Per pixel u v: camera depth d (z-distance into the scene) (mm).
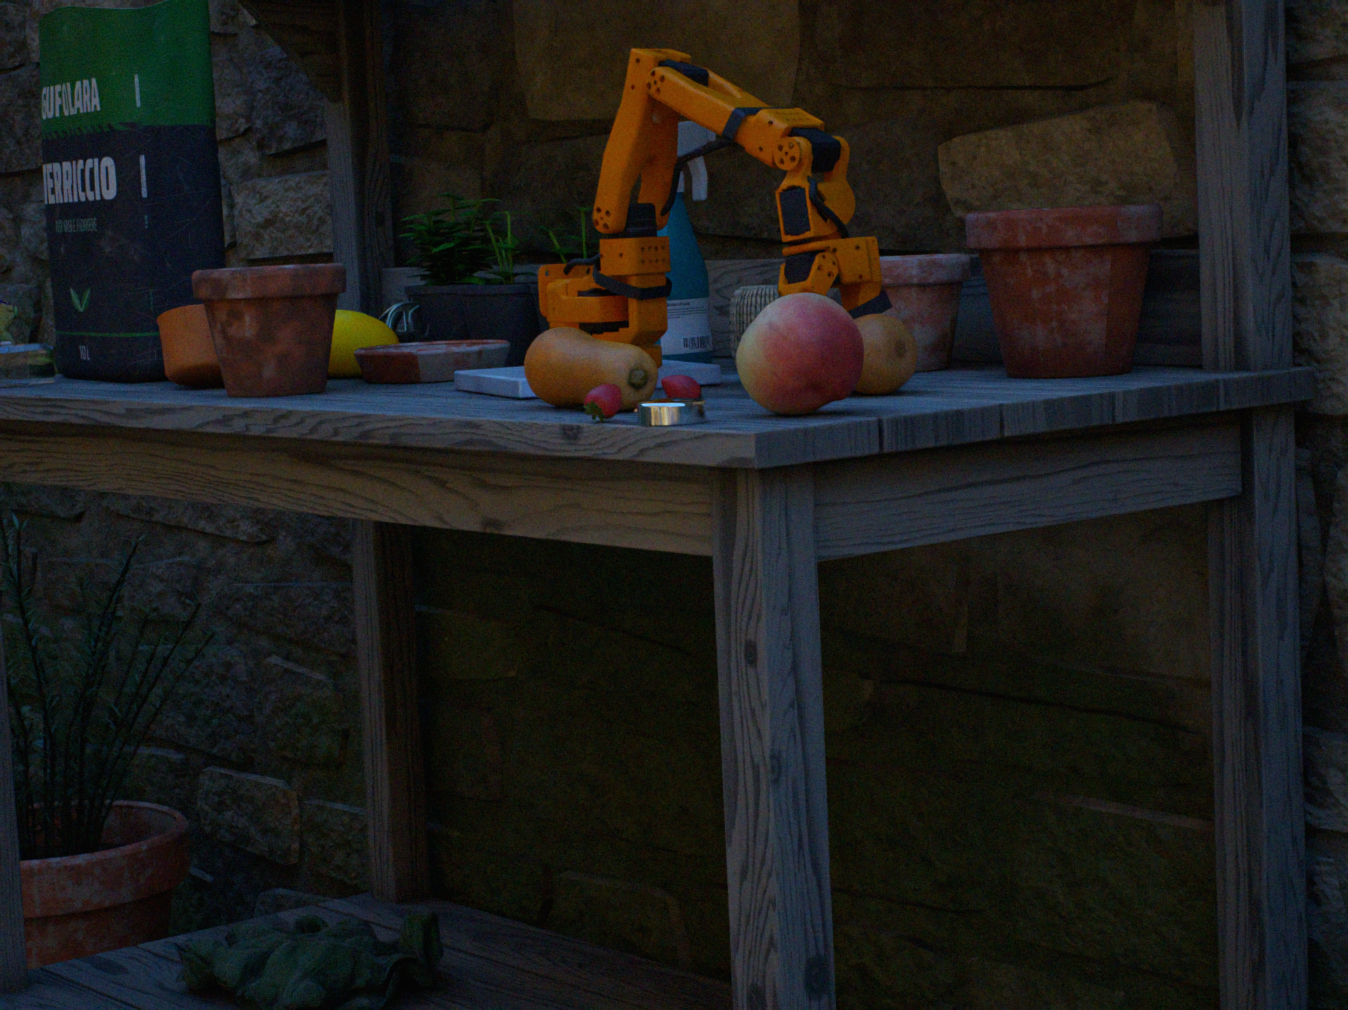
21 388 2638
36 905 3146
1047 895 2393
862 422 1800
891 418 1816
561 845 2963
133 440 2461
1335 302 2091
